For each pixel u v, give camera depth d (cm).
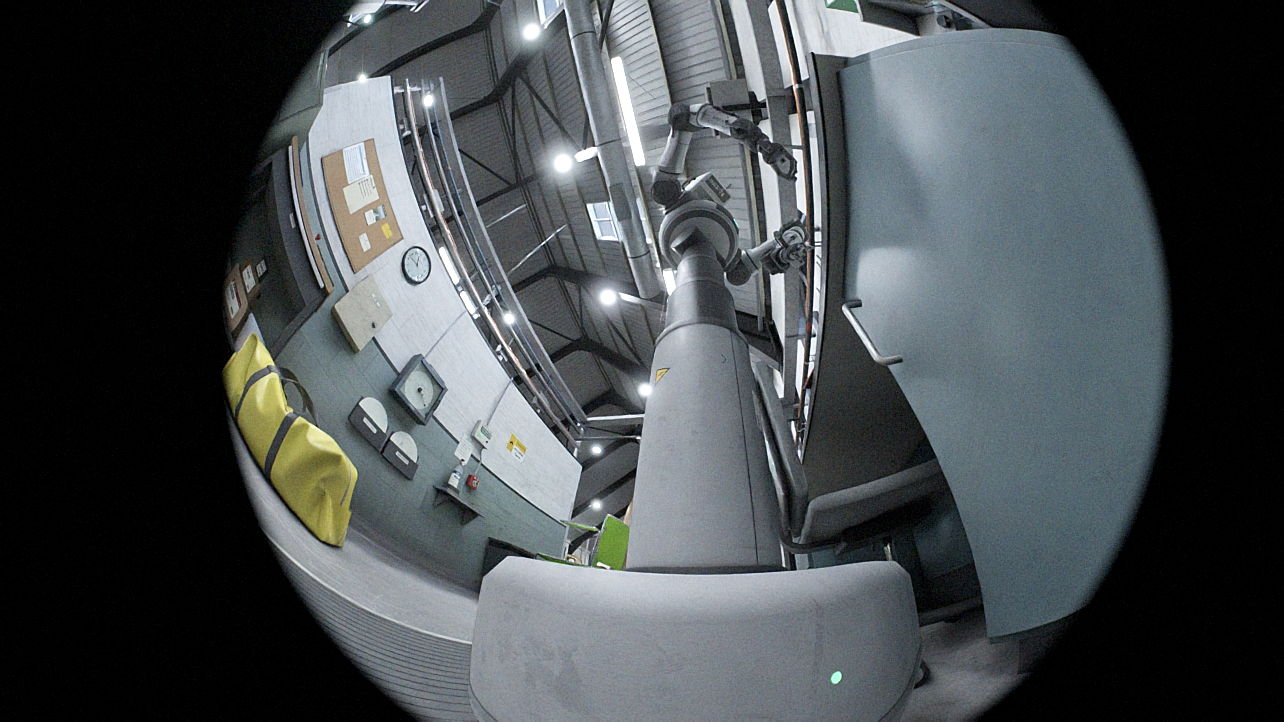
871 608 6.9
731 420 29.7
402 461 116.4
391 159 110.4
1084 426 5.8
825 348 62.8
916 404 30.7
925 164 20.8
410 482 120.3
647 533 21.4
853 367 66.6
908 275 29.8
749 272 99.8
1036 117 5.4
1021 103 6.0
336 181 63.5
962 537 56.4
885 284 36.0
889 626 6.5
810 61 29.8
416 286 155.9
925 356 28.3
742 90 215.0
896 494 45.2
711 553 18.6
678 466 25.4
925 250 25.3
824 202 44.5
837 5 58.7
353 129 61.1
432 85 126.1
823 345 62.4
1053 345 9.7
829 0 57.7
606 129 364.4
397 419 125.0
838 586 7.8
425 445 144.8
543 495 271.0
